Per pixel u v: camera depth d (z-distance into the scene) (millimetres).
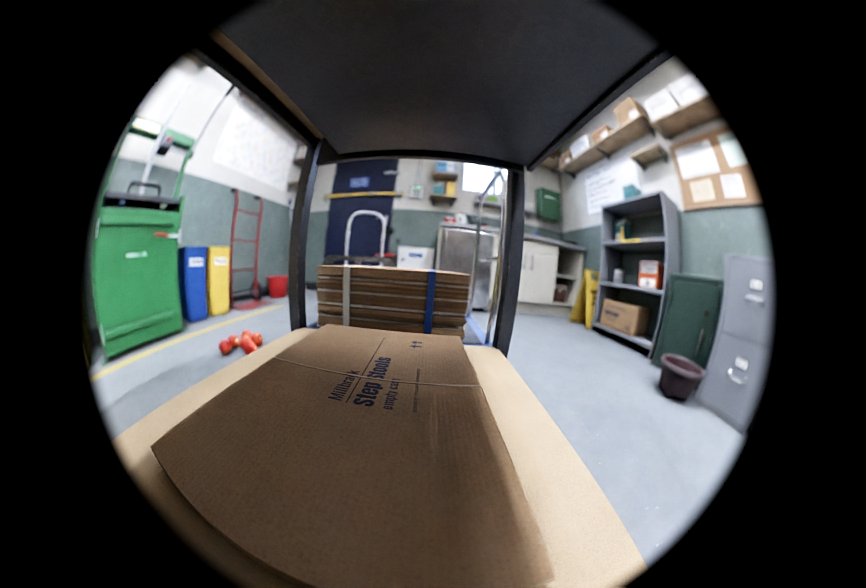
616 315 1163
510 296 482
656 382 487
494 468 133
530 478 131
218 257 916
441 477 126
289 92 140
